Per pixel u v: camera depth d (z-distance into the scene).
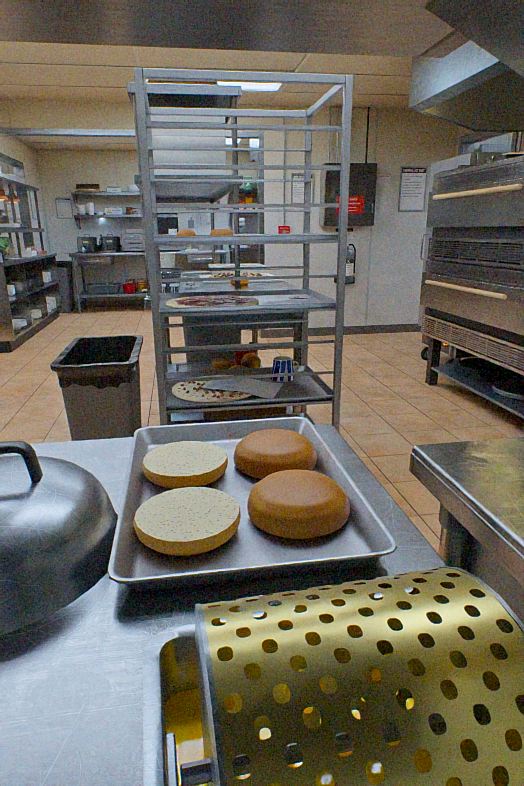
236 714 0.166
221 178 2.133
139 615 0.390
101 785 0.270
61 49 3.514
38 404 3.717
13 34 0.301
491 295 2.882
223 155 2.169
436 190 3.612
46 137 6.780
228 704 0.290
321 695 0.173
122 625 0.380
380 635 0.192
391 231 5.752
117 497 0.563
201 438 0.703
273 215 5.502
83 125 4.973
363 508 0.496
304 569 0.424
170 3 0.262
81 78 4.179
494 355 3.054
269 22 0.288
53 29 0.294
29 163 7.295
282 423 0.722
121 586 0.422
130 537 0.472
